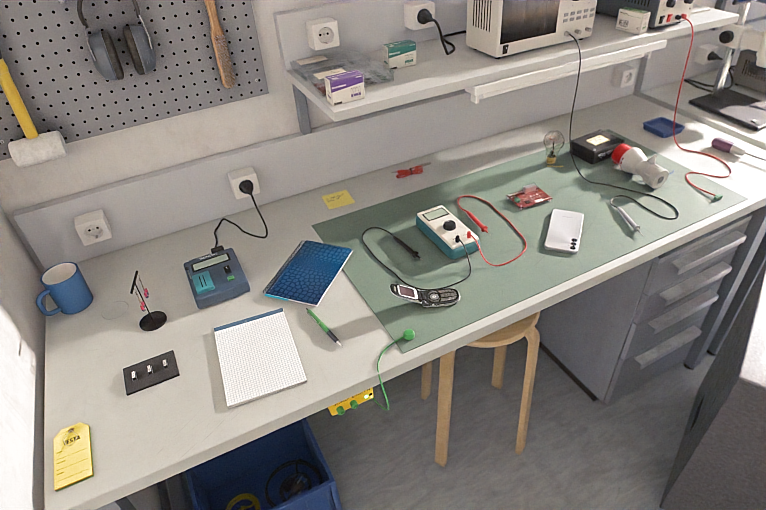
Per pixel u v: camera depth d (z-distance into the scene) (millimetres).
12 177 1142
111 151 1214
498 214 1343
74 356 1040
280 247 1288
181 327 1089
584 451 1775
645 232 1251
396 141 1538
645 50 1361
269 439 1725
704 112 1762
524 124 1740
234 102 1287
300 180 1460
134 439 882
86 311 1144
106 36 1008
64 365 1022
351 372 973
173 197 1314
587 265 1168
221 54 1165
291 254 1245
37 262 1272
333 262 1217
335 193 1471
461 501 1667
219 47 1153
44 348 1121
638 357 1725
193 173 1304
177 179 1293
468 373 2068
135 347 1051
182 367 1004
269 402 930
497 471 1739
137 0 1049
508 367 2079
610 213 1320
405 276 1174
